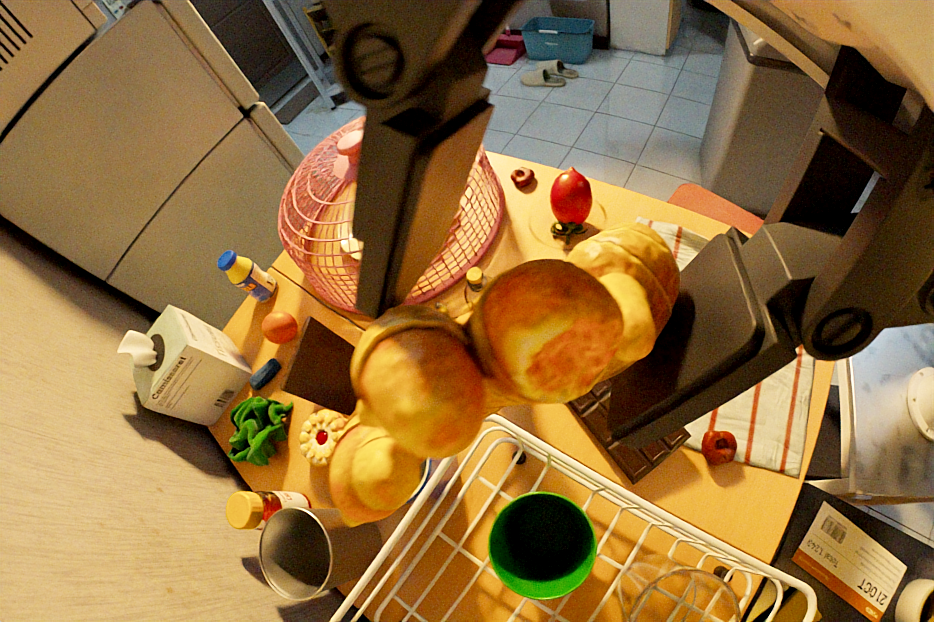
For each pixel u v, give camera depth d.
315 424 0.404
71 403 0.296
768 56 0.650
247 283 0.510
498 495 0.344
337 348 0.343
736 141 0.914
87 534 0.186
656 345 0.066
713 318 0.052
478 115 0.054
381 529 0.358
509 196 0.517
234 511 0.304
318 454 0.384
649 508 0.210
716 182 1.085
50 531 0.158
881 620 0.231
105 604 0.148
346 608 0.229
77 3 0.347
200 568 0.253
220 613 0.220
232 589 0.257
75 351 0.381
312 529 0.349
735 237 0.057
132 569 0.194
